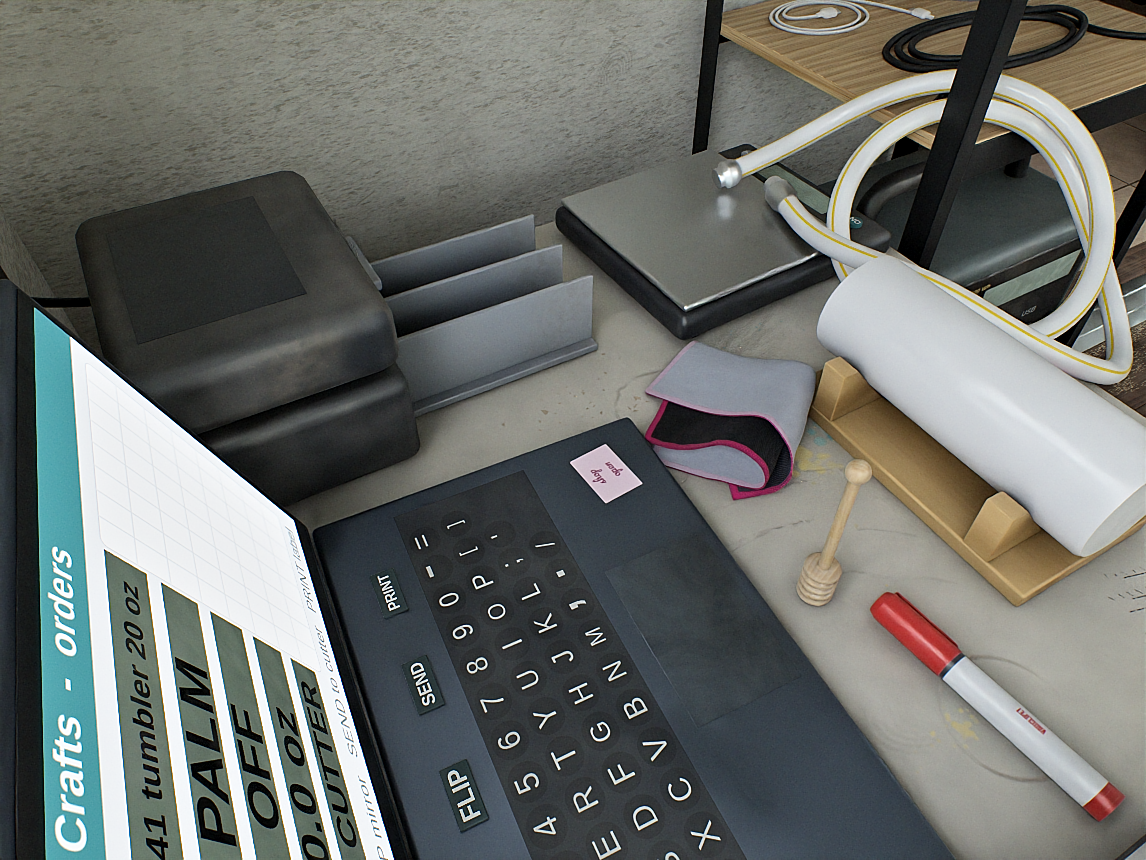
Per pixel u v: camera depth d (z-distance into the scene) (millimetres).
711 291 599
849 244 591
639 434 527
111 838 199
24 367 285
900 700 417
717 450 534
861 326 509
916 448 521
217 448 448
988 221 855
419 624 434
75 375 315
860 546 484
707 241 644
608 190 700
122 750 219
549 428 555
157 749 233
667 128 924
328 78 703
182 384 410
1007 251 824
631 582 449
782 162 1055
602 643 424
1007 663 430
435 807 369
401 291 607
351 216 798
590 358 604
